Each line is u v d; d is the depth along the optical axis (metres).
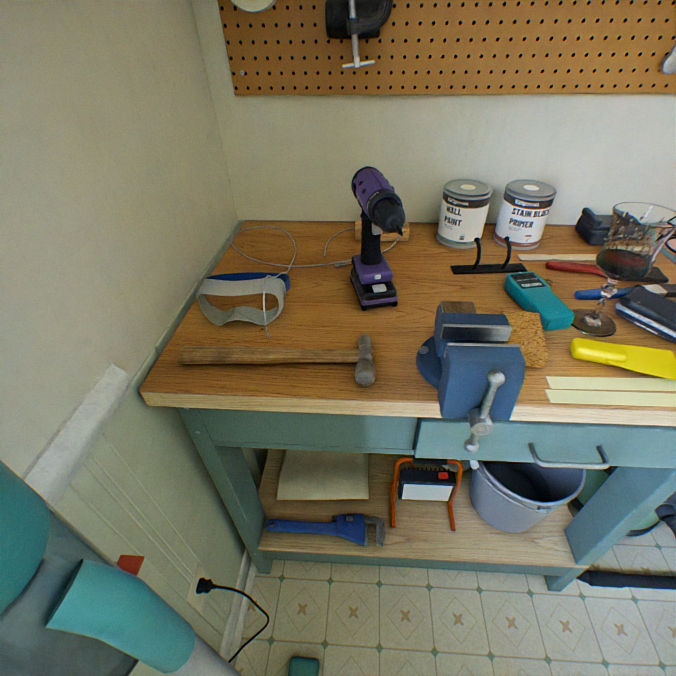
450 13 0.701
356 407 0.556
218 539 0.927
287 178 0.938
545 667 0.990
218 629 0.943
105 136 0.506
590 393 0.543
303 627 1.062
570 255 0.840
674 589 1.101
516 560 0.988
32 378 0.405
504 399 0.451
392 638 1.041
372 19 0.655
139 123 0.579
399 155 0.888
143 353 0.604
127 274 0.559
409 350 0.619
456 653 1.014
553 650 1.016
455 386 0.444
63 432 0.440
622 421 0.542
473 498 1.078
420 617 1.076
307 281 0.780
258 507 1.011
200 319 0.688
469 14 0.700
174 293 0.696
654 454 0.609
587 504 0.934
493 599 1.106
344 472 1.138
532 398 0.539
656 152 0.851
